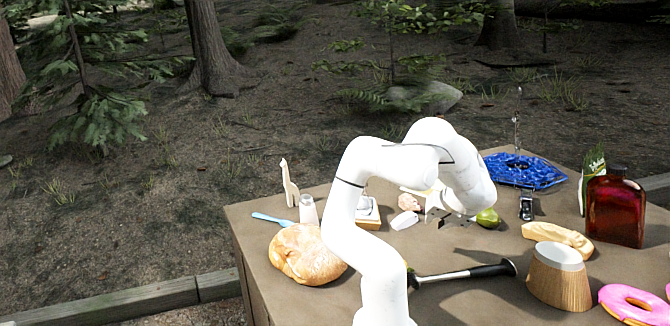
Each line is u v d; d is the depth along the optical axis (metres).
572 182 1.206
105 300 2.188
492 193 0.838
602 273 0.909
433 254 1.056
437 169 0.759
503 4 4.345
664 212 1.034
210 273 2.227
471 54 4.548
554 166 1.292
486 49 4.493
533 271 0.891
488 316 0.869
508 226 1.095
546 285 0.864
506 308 0.877
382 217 1.229
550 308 0.858
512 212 1.140
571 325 0.816
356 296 0.983
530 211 1.119
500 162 1.287
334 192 0.868
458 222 0.941
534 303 0.875
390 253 0.752
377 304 0.766
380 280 0.746
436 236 1.113
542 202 1.153
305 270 1.026
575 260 0.840
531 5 5.086
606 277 0.898
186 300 2.157
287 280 1.073
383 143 0.825
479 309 0.888
